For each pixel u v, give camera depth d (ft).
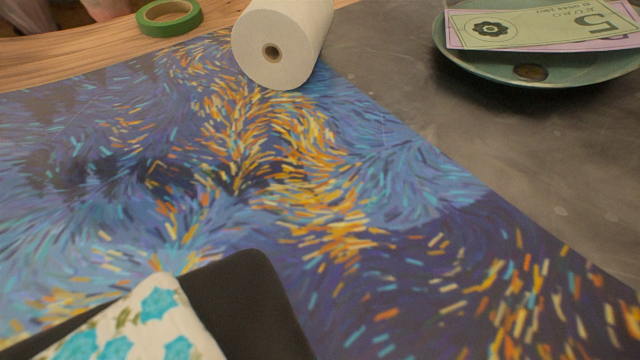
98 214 0.748
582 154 0.791
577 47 0.936
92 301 0.624
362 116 0.909
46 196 0.789
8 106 1.009
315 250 0.663
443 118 0.894
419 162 0.794
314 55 0.898
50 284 0.651
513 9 1.172
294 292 0.613
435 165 0.786
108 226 0.726
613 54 0.971
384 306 0.589
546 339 0.547
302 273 0.634
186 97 1.003
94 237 0.711
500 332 0.555
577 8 1.052
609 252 0.641
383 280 0.618
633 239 0.656
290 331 0.479
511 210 0.699
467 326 0.563
